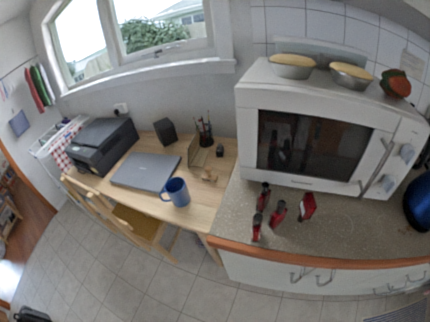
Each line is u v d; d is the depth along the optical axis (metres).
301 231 0.351
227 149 0.849
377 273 0.328
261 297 0.886
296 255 0.312
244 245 0.349
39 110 1.067
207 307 0.871
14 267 0.785
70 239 1.254
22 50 0.663
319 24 0.416
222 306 0.870
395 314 0.418
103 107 1.112
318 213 0.375
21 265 0.857
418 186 0.247
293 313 0.758
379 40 0.337
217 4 0.478
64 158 0.952
